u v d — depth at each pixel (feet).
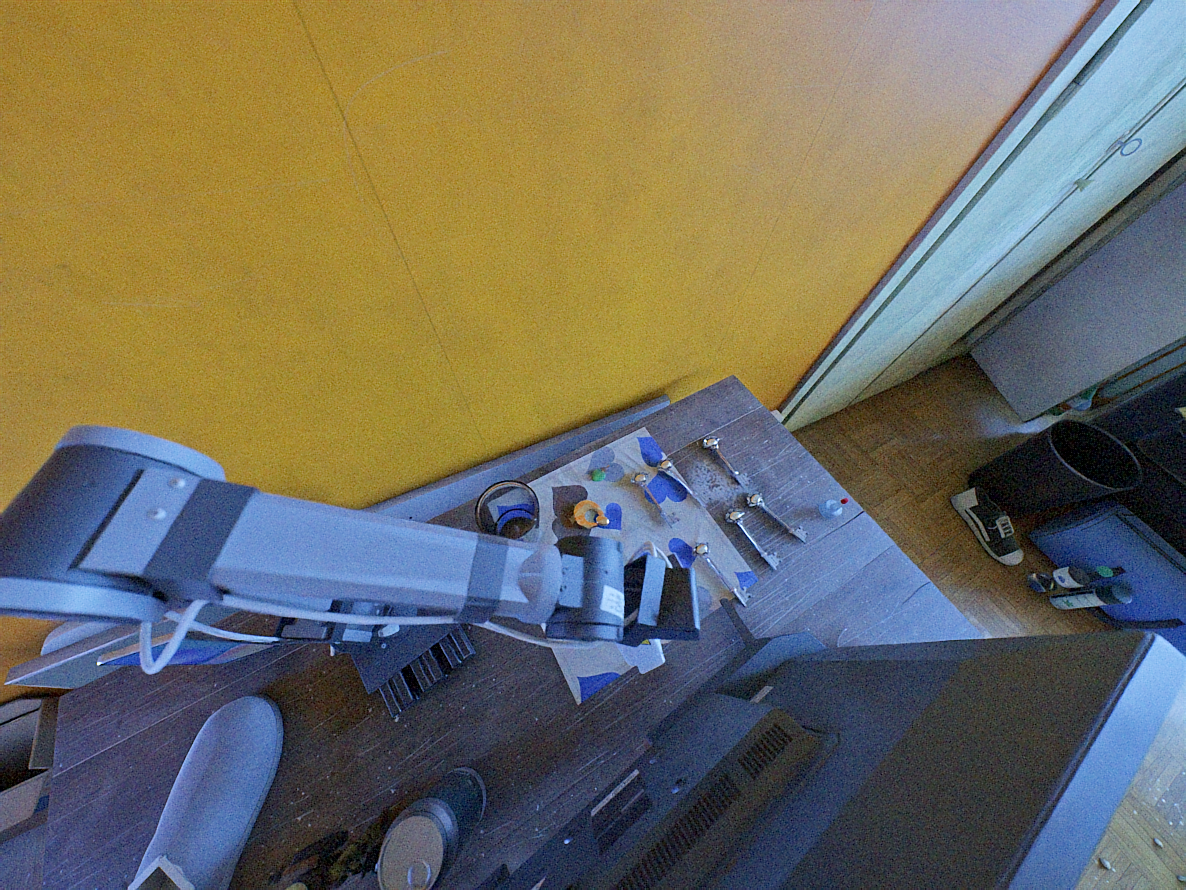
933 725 0.736
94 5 0.697
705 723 1.217
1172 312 4.102
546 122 1.150
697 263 1.917
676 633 1.062
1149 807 3.552
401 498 2.416
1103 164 2.832
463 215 1.258
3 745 2.665
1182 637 3.816
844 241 2.316
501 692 1.748
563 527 2.141
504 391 2.062
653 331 2.209
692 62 1.190
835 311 3.031
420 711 1.702
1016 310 5.574
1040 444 4.326
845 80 1.465
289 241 1.110
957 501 4.943
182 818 1.356
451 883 1.441
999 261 3.524
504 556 0.844
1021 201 2.730
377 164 1.056
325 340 1.397
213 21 0.764
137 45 0.748
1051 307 5.097
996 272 3.693
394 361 1.600
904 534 4.798
